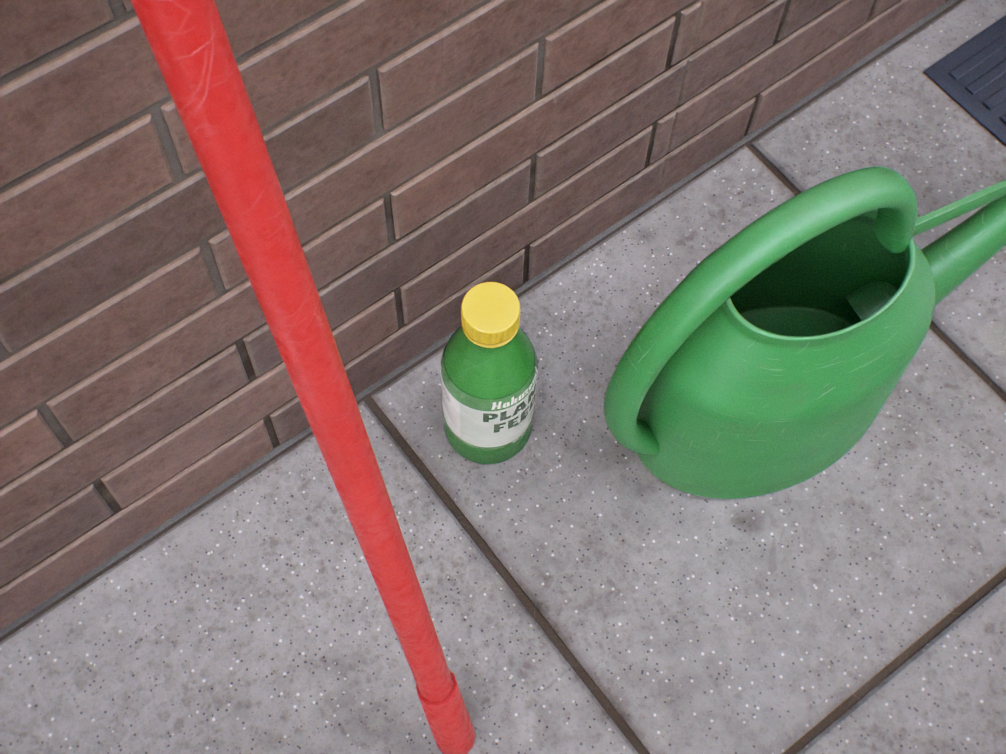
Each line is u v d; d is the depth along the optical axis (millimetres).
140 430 842
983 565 972
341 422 541
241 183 418
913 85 1158
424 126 781
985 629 952
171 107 626
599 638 943
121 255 688
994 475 1002
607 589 958
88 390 767
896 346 864
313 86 682
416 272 920
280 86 665
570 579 961
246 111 402
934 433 1016
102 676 927
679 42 911
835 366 843
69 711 917
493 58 773
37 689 923
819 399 856
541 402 1022
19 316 673
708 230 1092
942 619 959
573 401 1023
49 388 740
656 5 851
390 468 997
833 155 1125
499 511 983
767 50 1024
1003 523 986
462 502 985
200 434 898
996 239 949
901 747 916
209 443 917
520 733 914
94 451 825
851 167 1120
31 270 654
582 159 953
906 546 977
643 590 958
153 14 362
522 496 988
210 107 390
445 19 712
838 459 996
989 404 1028
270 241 443
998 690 934
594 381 1030
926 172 1119
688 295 765
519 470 997
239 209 428
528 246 1016
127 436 837
